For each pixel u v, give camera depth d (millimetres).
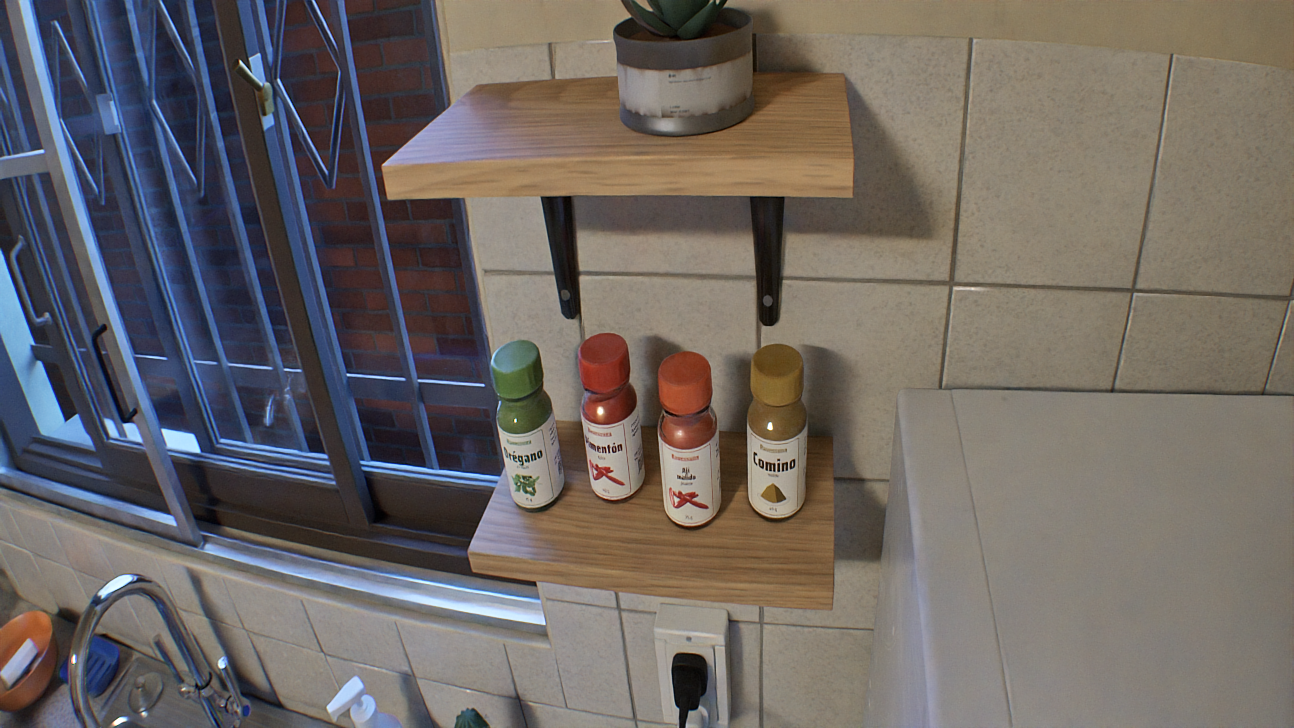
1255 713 266
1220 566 332
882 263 527
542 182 384
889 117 483
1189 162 456
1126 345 520
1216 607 313
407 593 817
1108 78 445
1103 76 446
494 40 503
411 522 876
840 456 602
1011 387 551
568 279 562
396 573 847
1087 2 430
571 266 560
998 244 506
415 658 821
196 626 915
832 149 363
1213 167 454
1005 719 288
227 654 926
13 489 938
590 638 746
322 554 870
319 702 919
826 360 567
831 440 585
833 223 521
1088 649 309
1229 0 408
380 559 863
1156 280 495
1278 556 329
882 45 465
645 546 510
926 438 434
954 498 394
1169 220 476
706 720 702
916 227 512
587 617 732
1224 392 521
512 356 508
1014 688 299
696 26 379
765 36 474
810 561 491
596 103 448
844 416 585
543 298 583
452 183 392
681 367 489
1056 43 444
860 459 600
